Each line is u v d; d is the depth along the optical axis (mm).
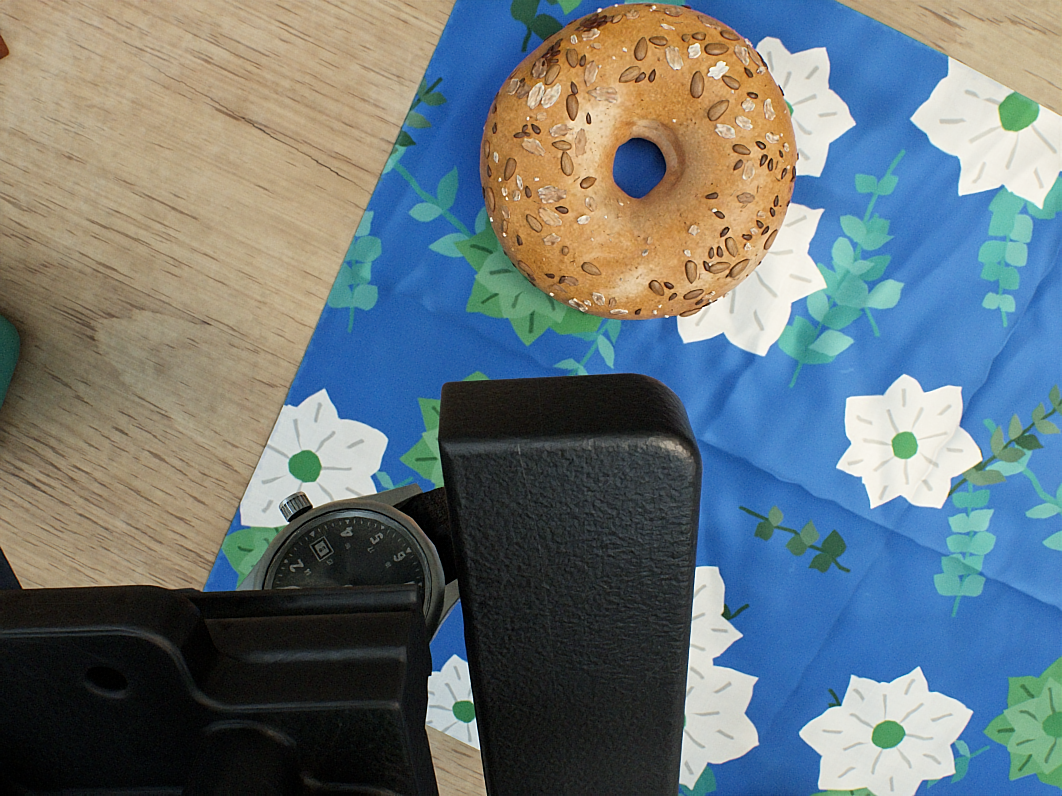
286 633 51
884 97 279
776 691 324
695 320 297
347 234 297
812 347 297
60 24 287
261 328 305
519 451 59
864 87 279
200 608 54
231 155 293
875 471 305
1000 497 305
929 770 328
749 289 294
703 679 324
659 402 62
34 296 306
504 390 65
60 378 312
